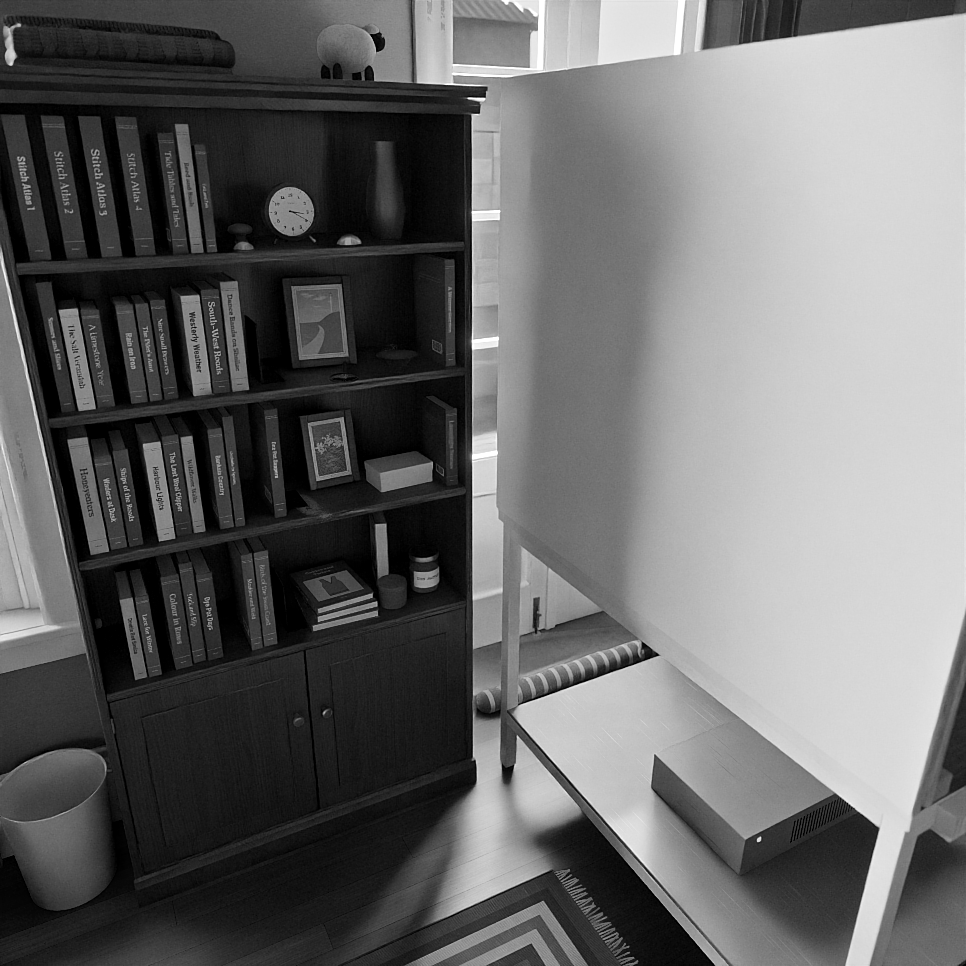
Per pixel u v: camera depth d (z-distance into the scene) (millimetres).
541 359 1752
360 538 2230
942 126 914
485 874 2032
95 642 1704
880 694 1127
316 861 2065
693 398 1353
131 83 1349
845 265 1055
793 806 1802
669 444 1429
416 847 2109
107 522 1638
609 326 1520
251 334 1721
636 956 1828
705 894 1712
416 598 2110
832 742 1220
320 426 1949
